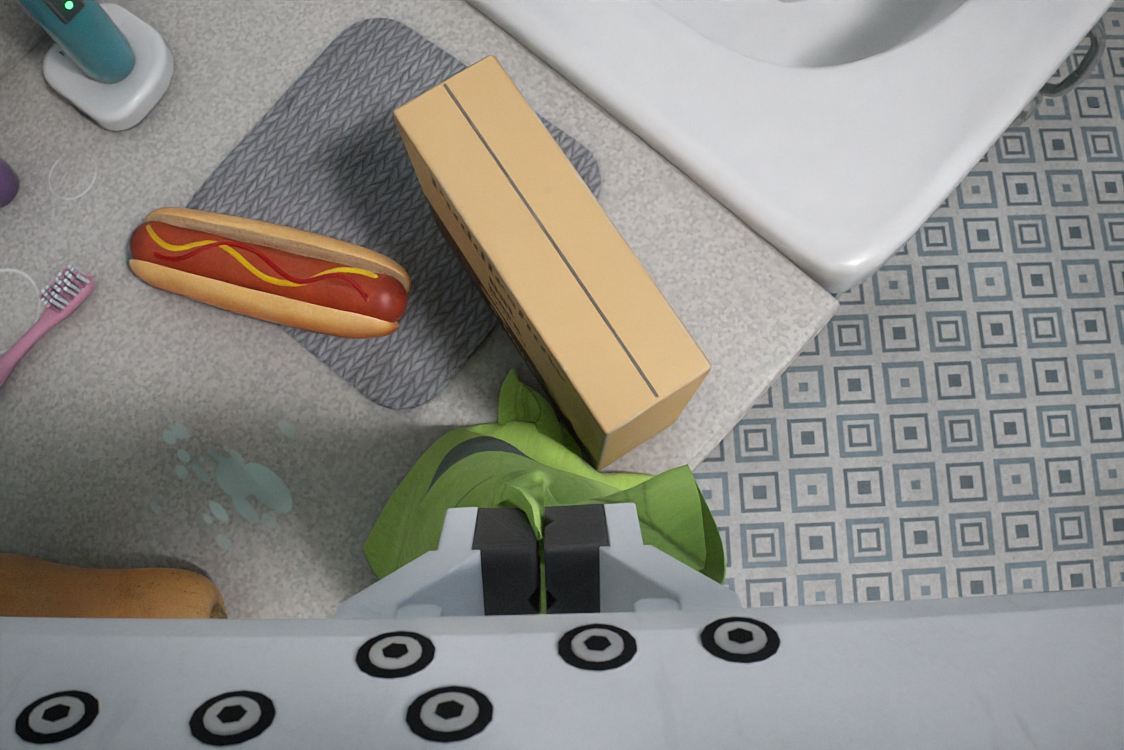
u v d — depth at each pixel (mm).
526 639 101
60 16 438
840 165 489
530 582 142
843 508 1269
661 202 495
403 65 516
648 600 122
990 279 1325
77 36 458
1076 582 1228
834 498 1272
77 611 416
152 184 514
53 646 101
